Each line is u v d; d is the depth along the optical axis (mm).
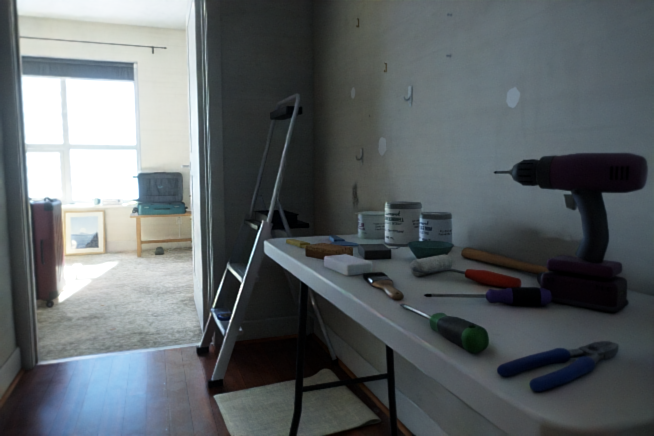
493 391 498
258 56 2601
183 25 5588
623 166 722
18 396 2072
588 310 764
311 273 1066
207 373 2299
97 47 5466
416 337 648
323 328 2356
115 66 5614
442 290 891
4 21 2194
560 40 1077
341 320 2423
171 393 2095
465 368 547
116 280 4219
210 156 2549
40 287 3345
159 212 5333
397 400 1848
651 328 678
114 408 1966
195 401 2023
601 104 985
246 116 2607
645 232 906
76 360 2459
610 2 958
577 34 1034
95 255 5440
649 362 560
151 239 5831
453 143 1472
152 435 1766
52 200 3426
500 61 1263
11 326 2254
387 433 1774
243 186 2634
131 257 5311
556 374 497
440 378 590
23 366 2340
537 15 1138
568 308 775
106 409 1958
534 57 1151
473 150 1382
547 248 1134
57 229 3480
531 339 636
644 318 723
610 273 746
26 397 2063
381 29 1899
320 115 2617
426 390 1671
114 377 2258
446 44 1489
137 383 2194
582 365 520
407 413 1777
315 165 2726
